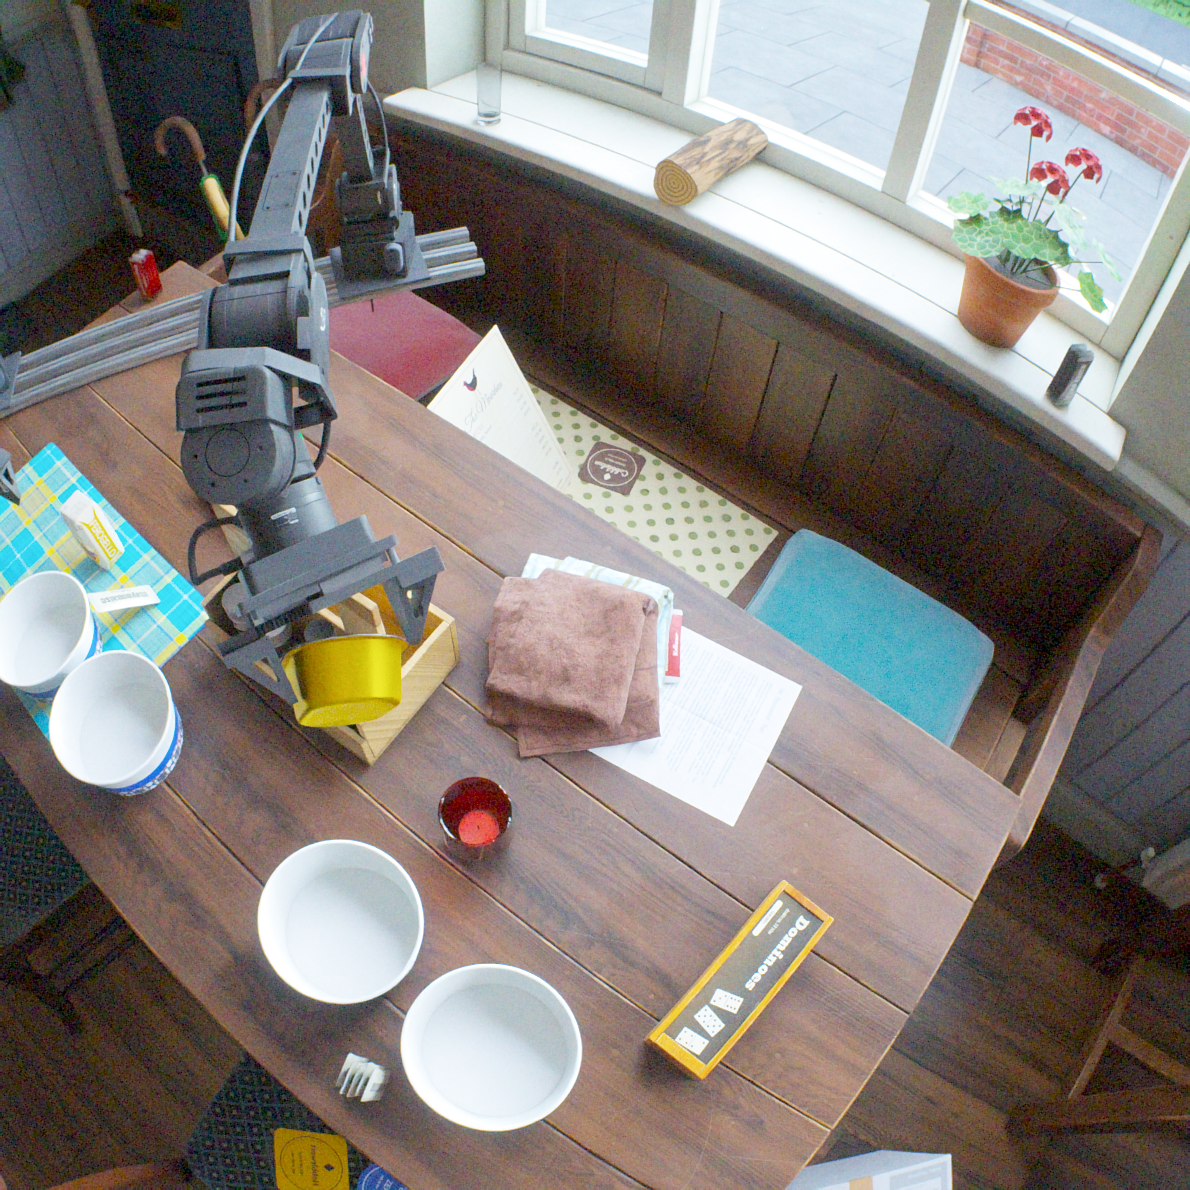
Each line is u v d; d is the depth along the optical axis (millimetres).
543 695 841
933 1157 1014
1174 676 1163
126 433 1057
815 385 1248
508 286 1534
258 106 1651
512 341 1593
